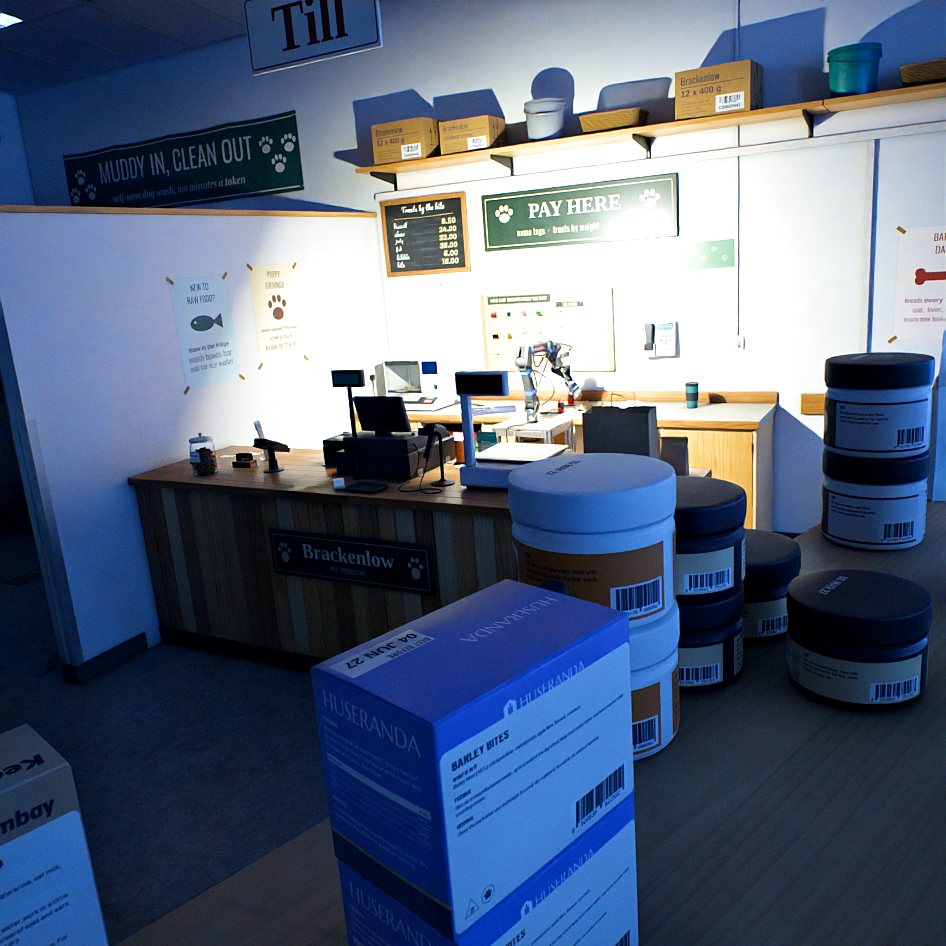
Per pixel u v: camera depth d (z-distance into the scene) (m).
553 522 0.409
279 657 4.118
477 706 0.235
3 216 3.659
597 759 0.280
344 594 3.817
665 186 5.009
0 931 0.256
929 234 4.453
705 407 5.066
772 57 4.596
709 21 4.699
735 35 4.644
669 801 0.407
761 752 0.440
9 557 6.214
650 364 5.342
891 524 0.692
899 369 0.661
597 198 5.219
